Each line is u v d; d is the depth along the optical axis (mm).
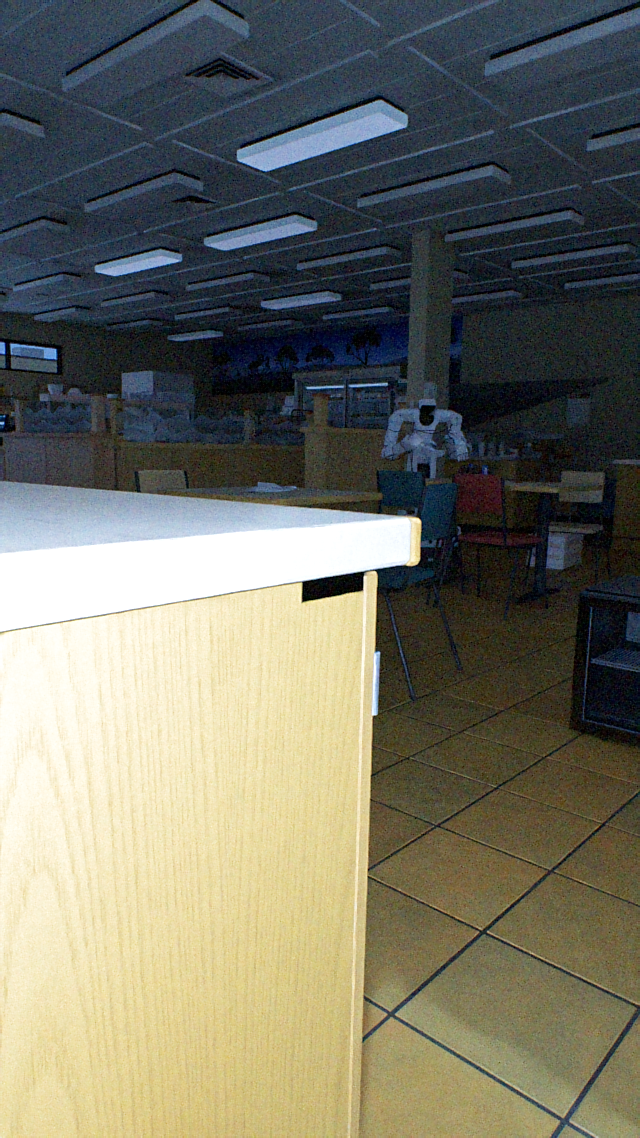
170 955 466
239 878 504
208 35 3682
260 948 528
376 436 7363
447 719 2752
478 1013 1314
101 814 416
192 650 450
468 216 6763
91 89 4267
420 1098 1139
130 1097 456
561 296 10121
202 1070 499
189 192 5966
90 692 402
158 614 429
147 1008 457
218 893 491
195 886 475
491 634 4051
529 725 2708
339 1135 631
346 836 588
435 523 3087
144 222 7145
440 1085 1163
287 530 483
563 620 4426
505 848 1863
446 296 7504
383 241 7627
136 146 5312
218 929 495
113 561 388
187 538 426
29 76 4345
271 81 4344
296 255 8251
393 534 566
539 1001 1346
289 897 545
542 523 5015
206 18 3536
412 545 587
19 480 8129
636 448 10155
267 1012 542
